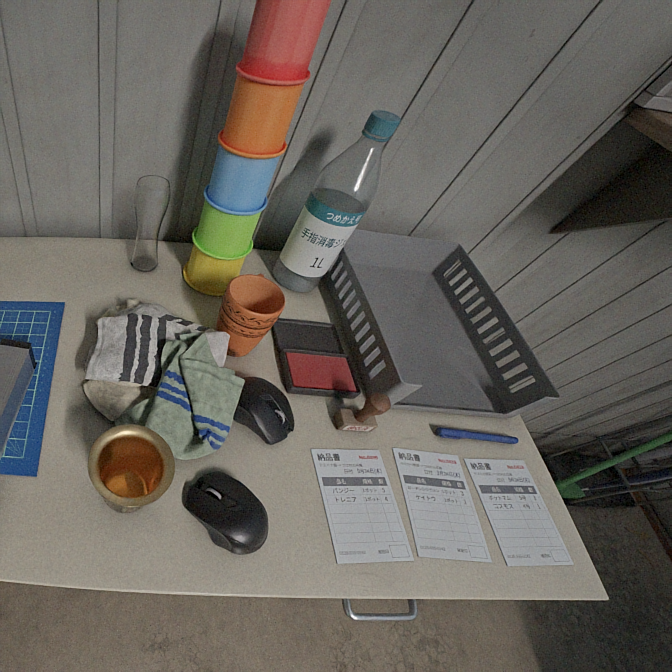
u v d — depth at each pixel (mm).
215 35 352
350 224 425
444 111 387
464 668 899
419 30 326
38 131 463
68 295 536
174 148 473
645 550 1029
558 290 597
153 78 398
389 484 395
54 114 442
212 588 350
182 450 384
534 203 466
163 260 574
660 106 327
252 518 345
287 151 456
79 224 601
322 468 405
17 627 982
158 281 550
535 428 1091
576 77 334
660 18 282
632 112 345
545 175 430
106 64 386
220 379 381
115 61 383
